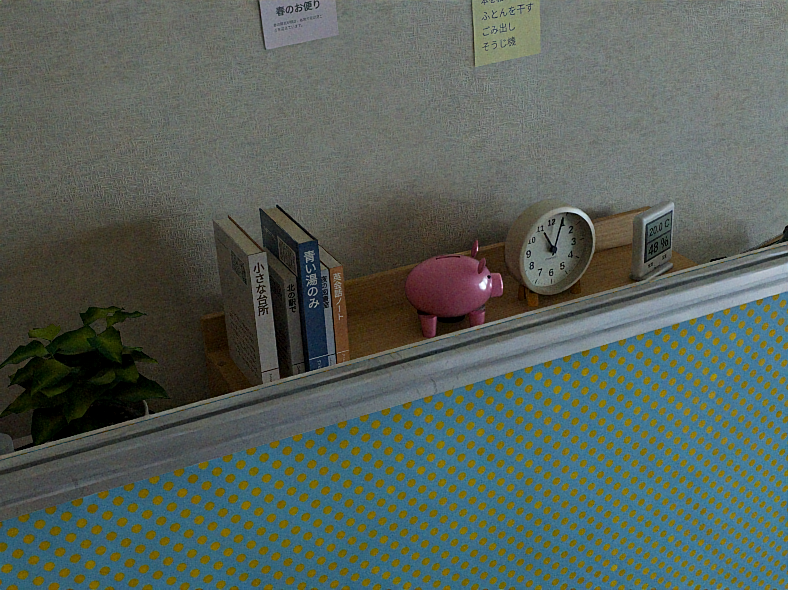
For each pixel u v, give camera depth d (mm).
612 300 979
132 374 1272
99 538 863
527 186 1720
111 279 1492
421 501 985
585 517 1078
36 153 1392
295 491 924
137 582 892
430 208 1661
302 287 1385
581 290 1656
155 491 868
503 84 1637
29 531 835
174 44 1415
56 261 1452
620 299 982
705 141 1837
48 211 1424
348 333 1575
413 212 1652
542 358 944
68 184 1422
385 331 1574
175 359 1575
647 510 1112
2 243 1414
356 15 1503
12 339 1465
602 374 1020
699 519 1149
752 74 1828
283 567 947
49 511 836
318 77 1512
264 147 1516
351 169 1583
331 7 1483
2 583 842
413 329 1575
